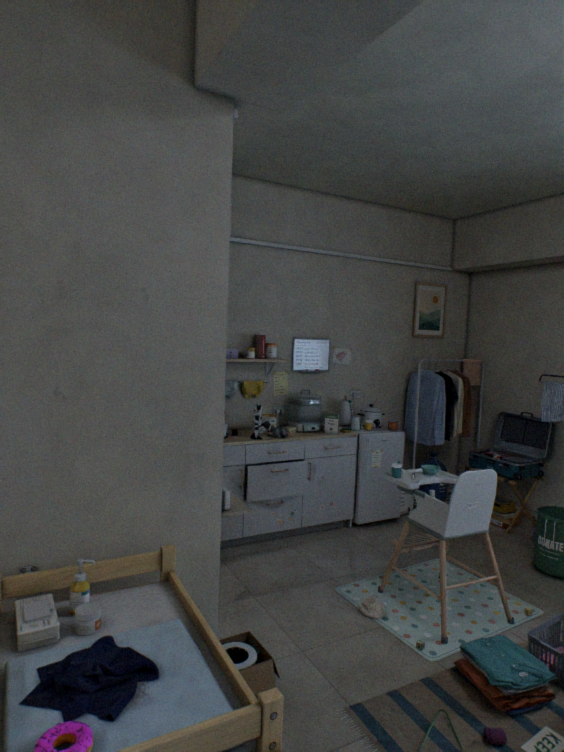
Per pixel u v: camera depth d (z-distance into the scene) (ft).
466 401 15.930
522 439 15.742
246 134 6.773
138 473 5.616
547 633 8.777
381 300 16.119
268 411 14.510
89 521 5.408
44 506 5.181
